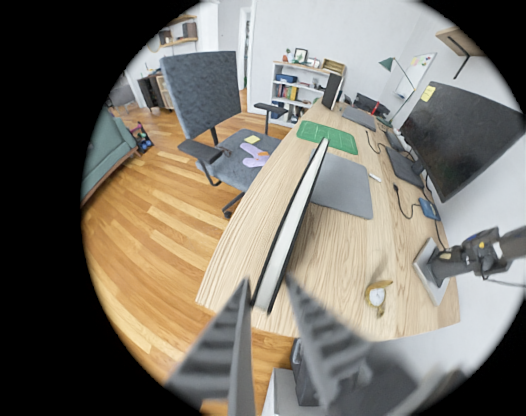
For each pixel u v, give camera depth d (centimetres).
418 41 57.6
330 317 5.4
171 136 127.6
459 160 24.9
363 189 35.3
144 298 43.3
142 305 40.3
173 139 125.3
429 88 36.4
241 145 72.3
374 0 48.2
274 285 7.4
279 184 29.7
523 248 6.4
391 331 17.4
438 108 32.6
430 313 20.1
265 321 15.5
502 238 10.4
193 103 40.4
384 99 128.8
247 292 7.3
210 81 41.5
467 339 15.4
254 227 23.1
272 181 29.7
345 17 72.3
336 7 63.8
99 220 45.8
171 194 88.9
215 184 62.1
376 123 82.4
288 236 9.3
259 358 50.6
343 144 46.7
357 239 26.9
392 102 107.4
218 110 56.0
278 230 9.2
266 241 22.3
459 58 27.0
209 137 140.8
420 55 57.5
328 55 115.9
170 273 60.2
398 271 24.8
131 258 50.9
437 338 24.1
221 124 162.4
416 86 66.8
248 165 64.7
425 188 49.4
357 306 19.5
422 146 41.7
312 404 20.7
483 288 18.5
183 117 39.4
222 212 95.9
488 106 13.9
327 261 23.0
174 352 34.7
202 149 40.0
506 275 13.5
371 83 133.8
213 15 74.2
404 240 29.9
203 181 105.4
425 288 23.6
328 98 67.5
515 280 10.7
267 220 24.5
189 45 90.5
